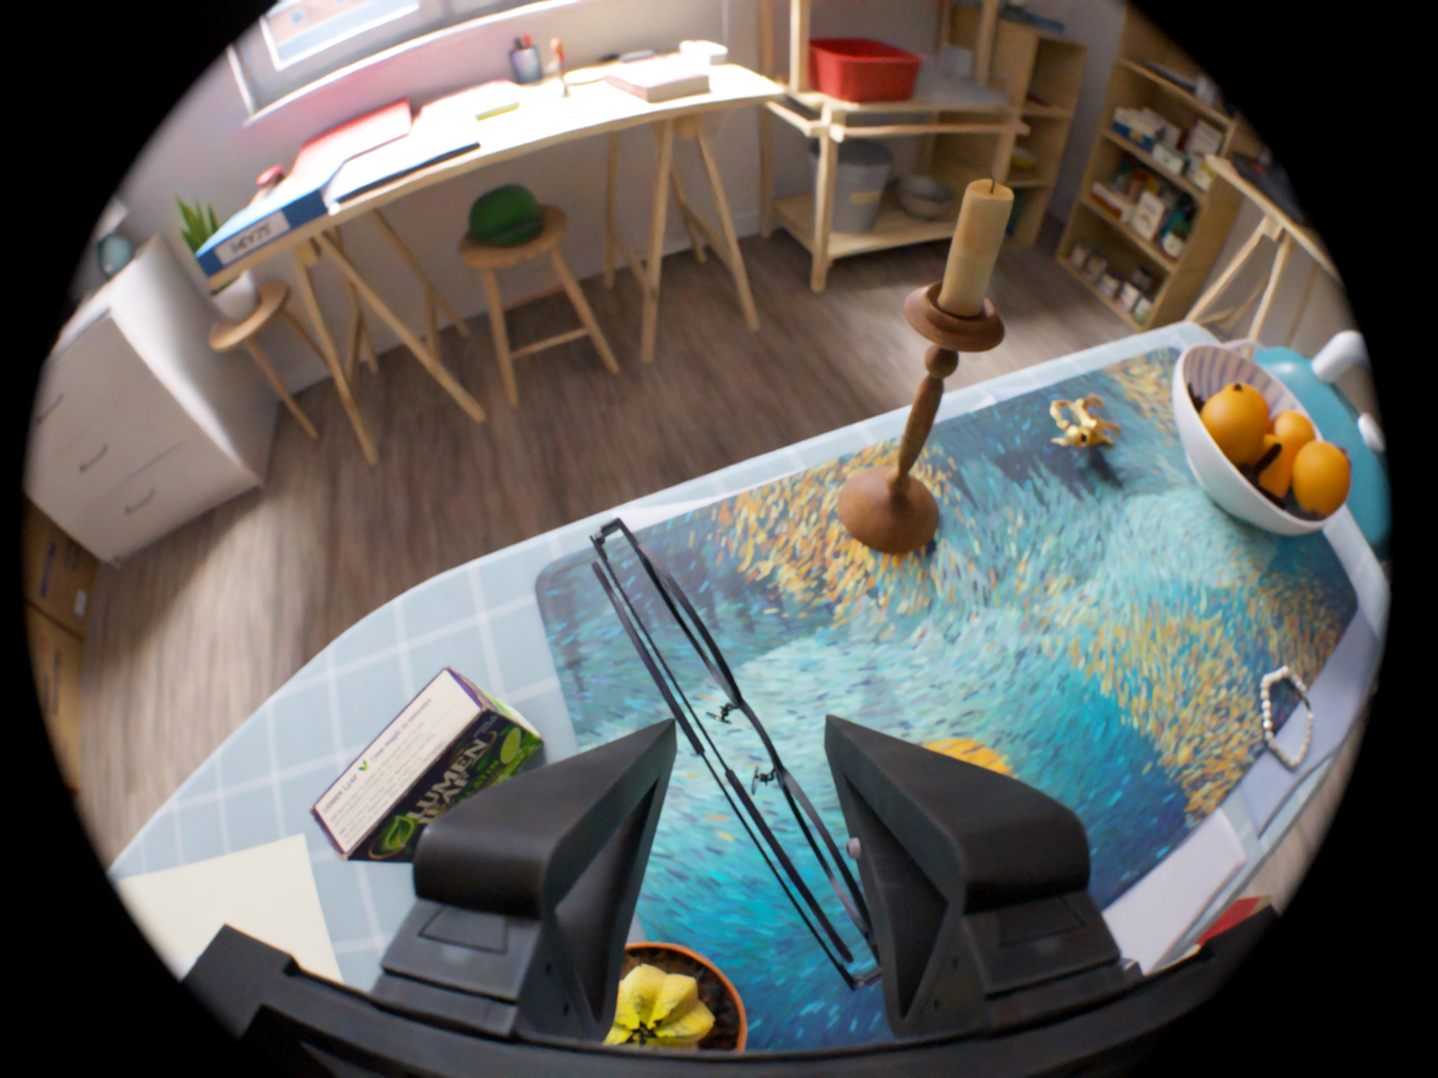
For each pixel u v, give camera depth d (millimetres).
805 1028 185
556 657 279
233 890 211
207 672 1169
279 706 269
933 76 1440
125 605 1288
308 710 268
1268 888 729
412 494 1419
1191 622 263
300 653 1194
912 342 1613
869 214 1638
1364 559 267
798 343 1625
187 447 1210
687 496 327
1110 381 362
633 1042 131
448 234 1535
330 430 1578
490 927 59
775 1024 187
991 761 239
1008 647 267
